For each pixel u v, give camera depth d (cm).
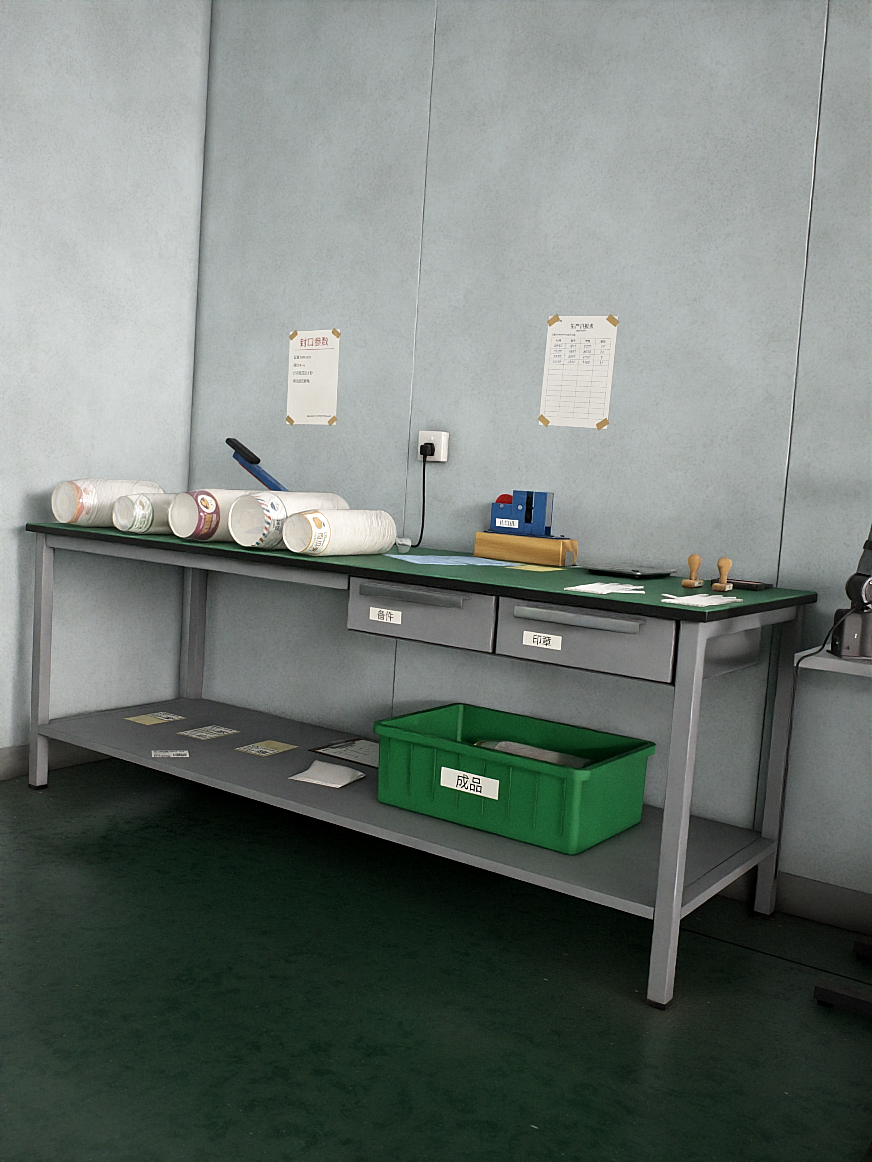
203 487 387.2
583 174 298.8
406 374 335.2
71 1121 169.3
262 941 239.1
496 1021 210.4
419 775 269.5
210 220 380.3
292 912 255.8
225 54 373.4
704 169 279.4
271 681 372.2
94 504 321.4
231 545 291.2
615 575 275.6
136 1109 173.8
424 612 248.5
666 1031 210.6
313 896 266.3
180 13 365.7
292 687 366.9
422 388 332.1
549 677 311.0
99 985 213.9
